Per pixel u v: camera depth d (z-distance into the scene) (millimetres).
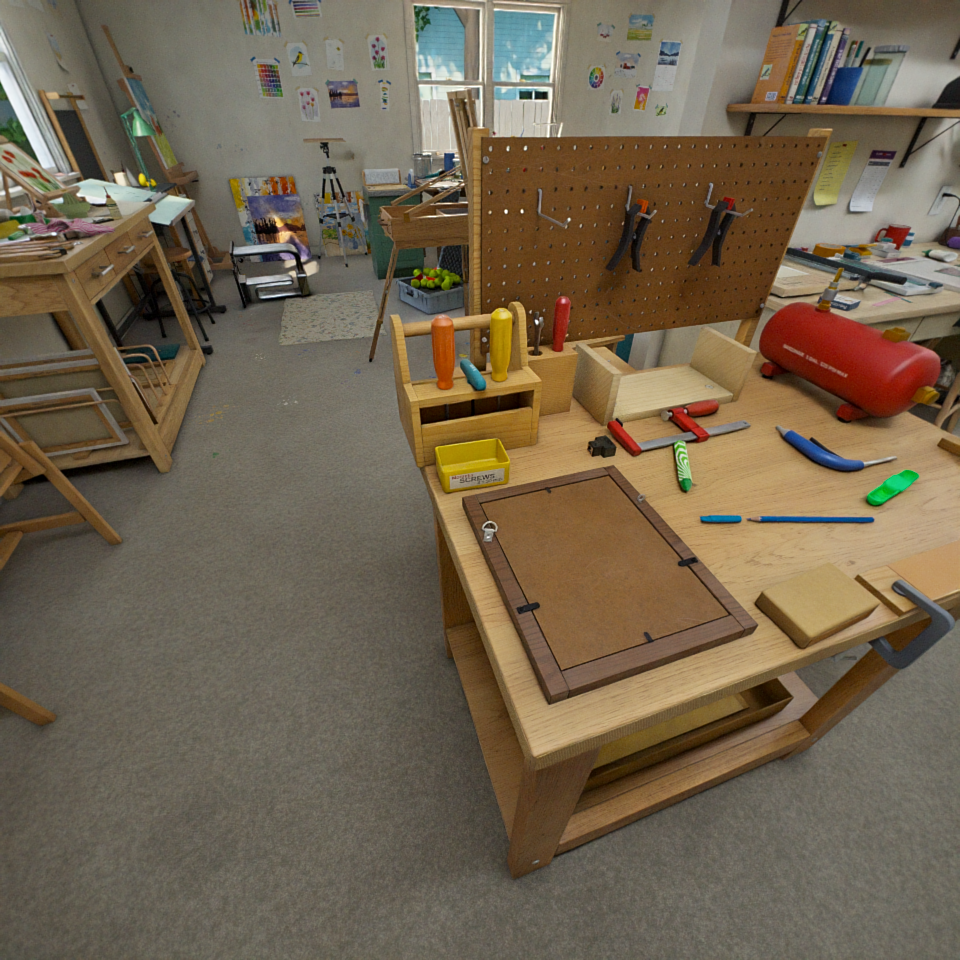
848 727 1197
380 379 2745
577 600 493
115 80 3834
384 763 1131
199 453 2151
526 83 4784
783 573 543
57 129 2838
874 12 1471
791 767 1124
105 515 1820
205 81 4011
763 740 1025
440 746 1163
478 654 1190
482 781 1101
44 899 924
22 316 2231
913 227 2082
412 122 4650
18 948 867
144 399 2102
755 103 1422
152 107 4004
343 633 1414
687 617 476
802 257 1706
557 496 625
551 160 641
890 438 769
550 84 4855
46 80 2872
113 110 3887
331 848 998
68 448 1904
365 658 1350
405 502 1887
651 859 984
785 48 1302
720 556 563
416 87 4509
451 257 3849
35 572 1592
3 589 1534
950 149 1886
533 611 482
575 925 903
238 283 3576
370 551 1677
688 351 1890
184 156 4269
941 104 1673
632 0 4603
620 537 565
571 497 624
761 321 1538
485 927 900
